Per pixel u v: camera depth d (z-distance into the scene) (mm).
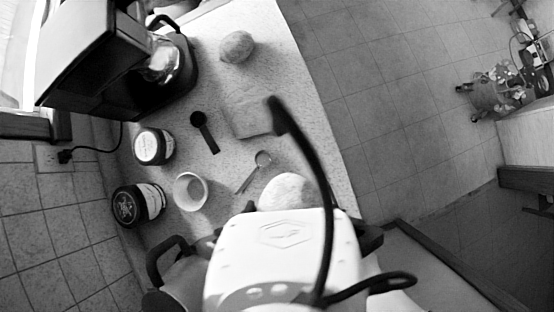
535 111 776
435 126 1294
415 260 831
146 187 535
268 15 543
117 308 427
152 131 514
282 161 543
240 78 556
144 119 602
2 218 230
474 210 1244
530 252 1114
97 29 244
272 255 131
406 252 933
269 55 544
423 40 1287
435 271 686
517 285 1130
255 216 189
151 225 604
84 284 371
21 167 303
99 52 272
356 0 1355
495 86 892
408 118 1326
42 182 353
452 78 1259
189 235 584
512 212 1172
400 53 1321
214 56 567
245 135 532
